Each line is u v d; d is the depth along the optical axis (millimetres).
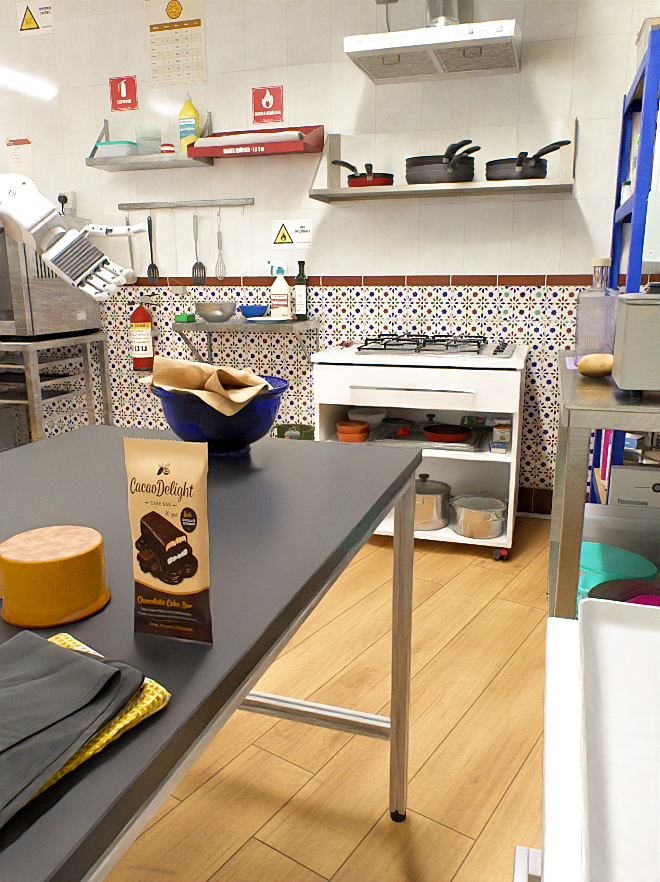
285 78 3098
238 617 648
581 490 1337
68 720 461
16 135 3556
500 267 3011
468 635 2160
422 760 1606
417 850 1355
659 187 2047
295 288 3208
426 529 2796
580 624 565
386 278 3157
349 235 3172
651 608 593
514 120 2866
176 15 3174
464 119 2921
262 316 3284
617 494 2211
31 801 422
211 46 3163
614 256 2846
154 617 606
